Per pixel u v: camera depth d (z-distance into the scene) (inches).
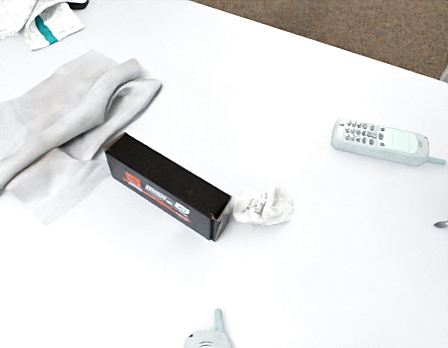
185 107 25.74
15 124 23.92
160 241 20.43
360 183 22.75
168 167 20.17
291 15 90.36
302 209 21.70
